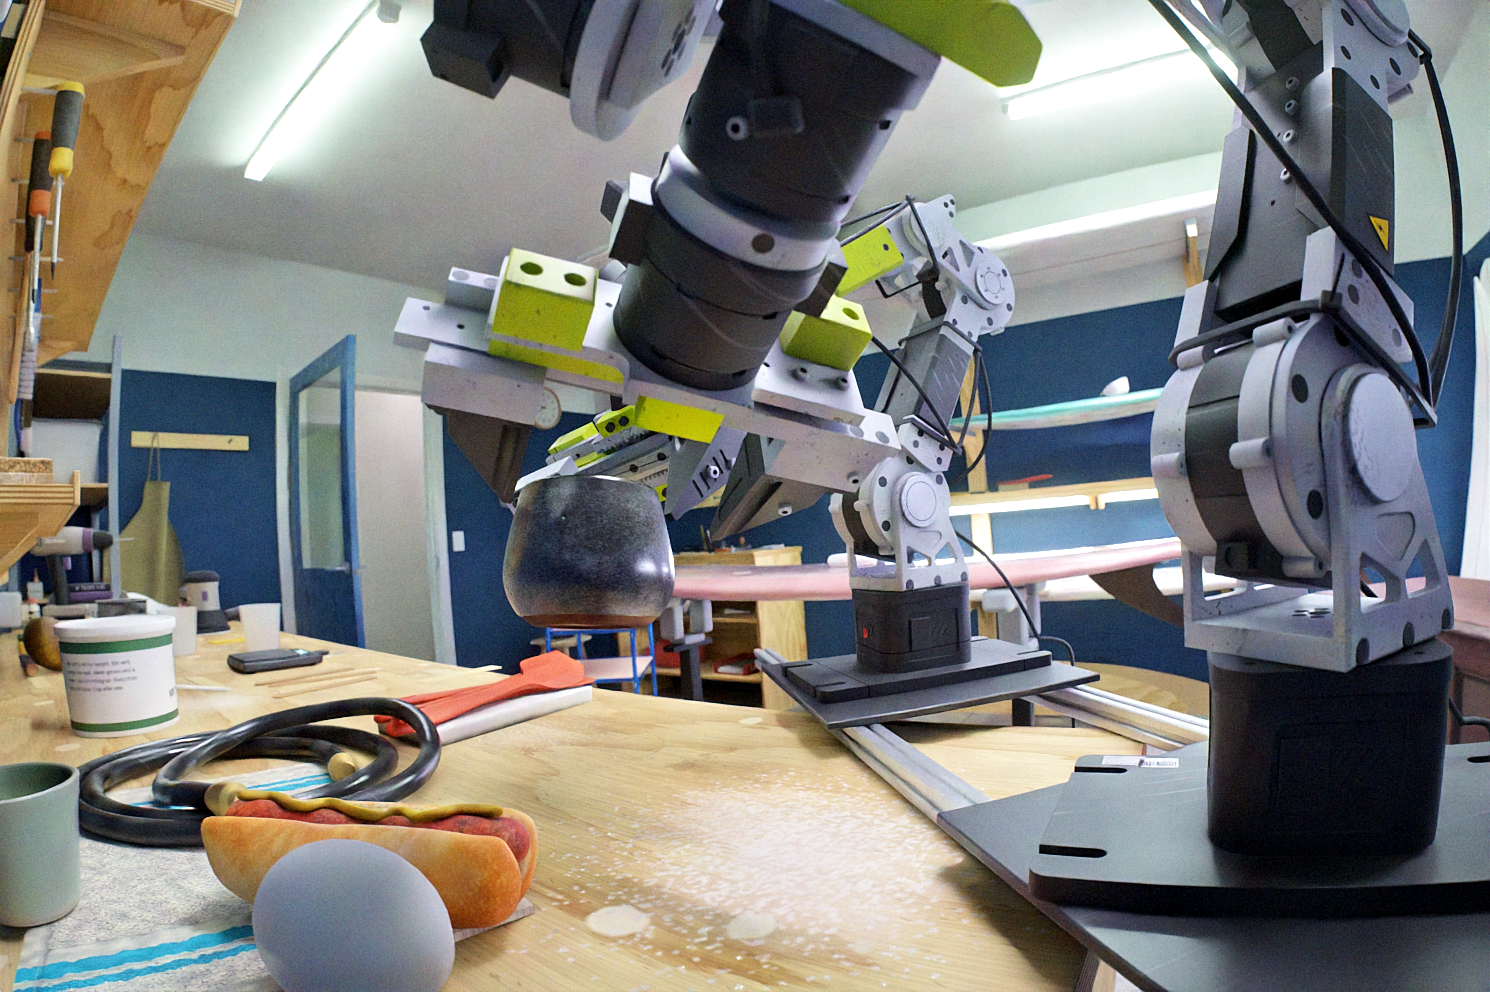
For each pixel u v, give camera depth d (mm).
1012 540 3512
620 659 3476
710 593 1943
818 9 147
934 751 455
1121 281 3167
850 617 4062
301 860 191
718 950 241
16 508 425
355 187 2818
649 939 250
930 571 563
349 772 416
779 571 2007
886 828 340
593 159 2907
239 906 245
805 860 313
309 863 190
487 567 4421
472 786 438
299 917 173
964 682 535
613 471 423
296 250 3332
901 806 368
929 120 2729
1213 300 238
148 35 540
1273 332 186
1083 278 3282
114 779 368
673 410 237
